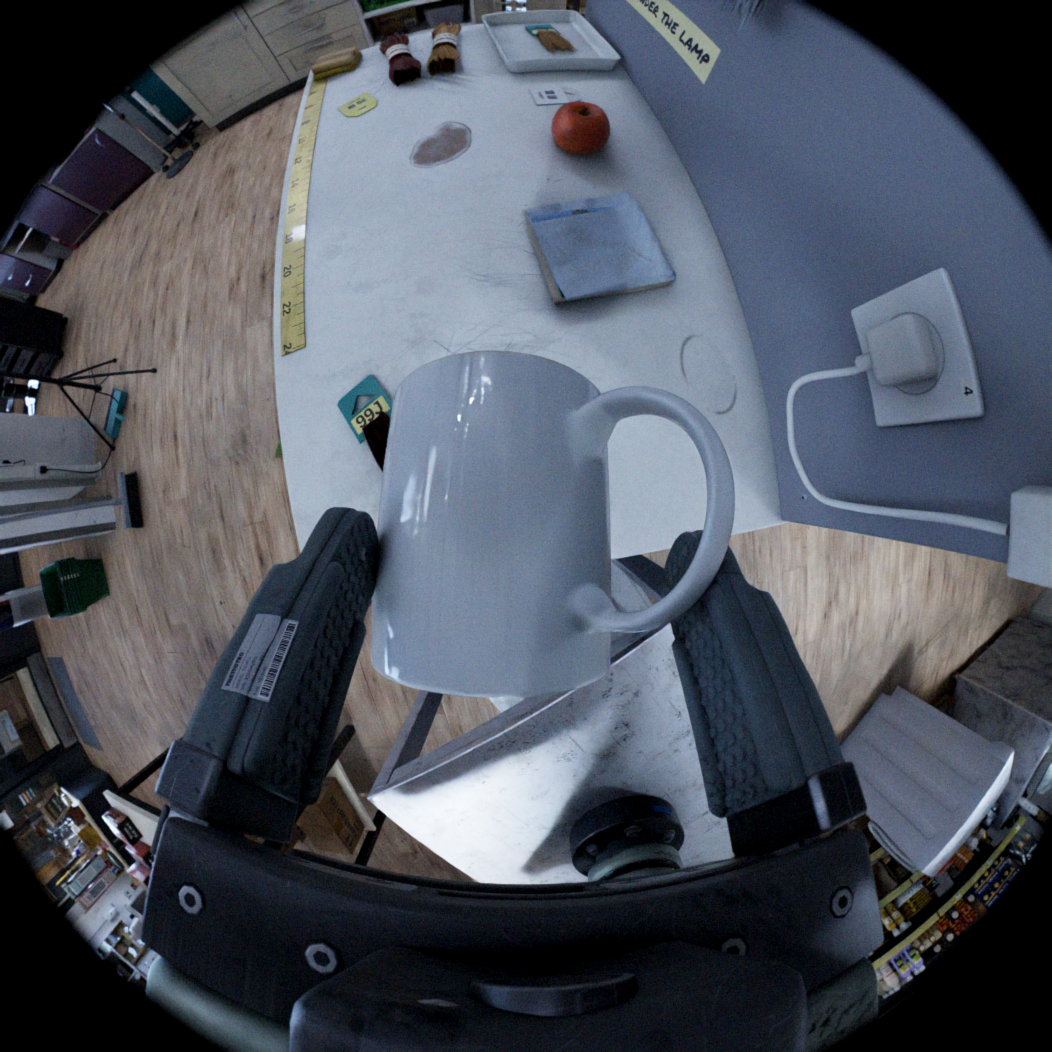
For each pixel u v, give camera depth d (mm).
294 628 60
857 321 155
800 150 125
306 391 300
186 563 1190
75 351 1023
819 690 1267
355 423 298
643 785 422
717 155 208
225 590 1203
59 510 718
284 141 923
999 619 1263
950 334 90
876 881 813
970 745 636
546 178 271
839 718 1292
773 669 59
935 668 1282
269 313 1067
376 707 1259
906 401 137
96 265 938
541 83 245
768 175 169
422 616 88
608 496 117
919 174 57
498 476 92
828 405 218
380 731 1272
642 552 319
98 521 1049
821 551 1184
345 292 288
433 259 285
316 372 298
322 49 605
